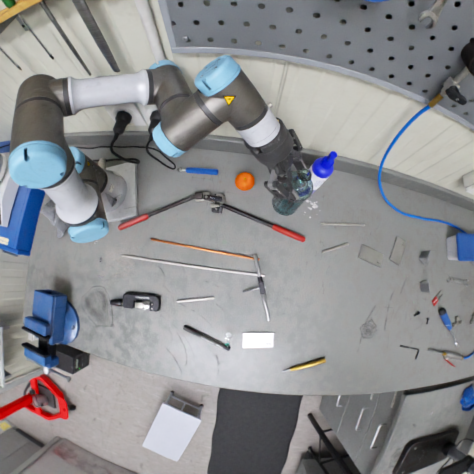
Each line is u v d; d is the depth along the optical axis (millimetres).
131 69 354
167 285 575
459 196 543
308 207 602
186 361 542
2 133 565
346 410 908
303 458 1224
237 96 252
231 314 561
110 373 1360
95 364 1370
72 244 596
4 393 1287
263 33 247
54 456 977
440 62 190
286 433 1263
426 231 586
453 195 546
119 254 590
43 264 588
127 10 220
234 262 582
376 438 613
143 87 283
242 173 586
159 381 1353
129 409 1313
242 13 217
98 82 248
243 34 254
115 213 591
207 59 328
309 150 566
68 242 598
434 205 600
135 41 285
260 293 552
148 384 1349
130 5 211
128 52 310
